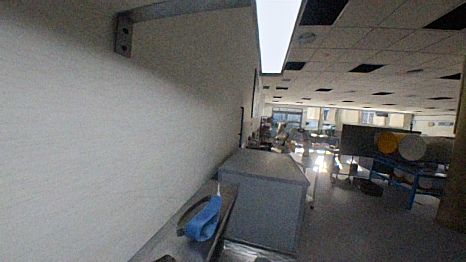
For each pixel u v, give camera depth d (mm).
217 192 559
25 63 123
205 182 655
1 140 112
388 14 1410
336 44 2177
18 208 124
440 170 2143
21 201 126
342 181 3564
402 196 2810
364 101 6647
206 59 563
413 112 8312
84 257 188
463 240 1554
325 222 1992
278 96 7692
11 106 117
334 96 6252
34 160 137
